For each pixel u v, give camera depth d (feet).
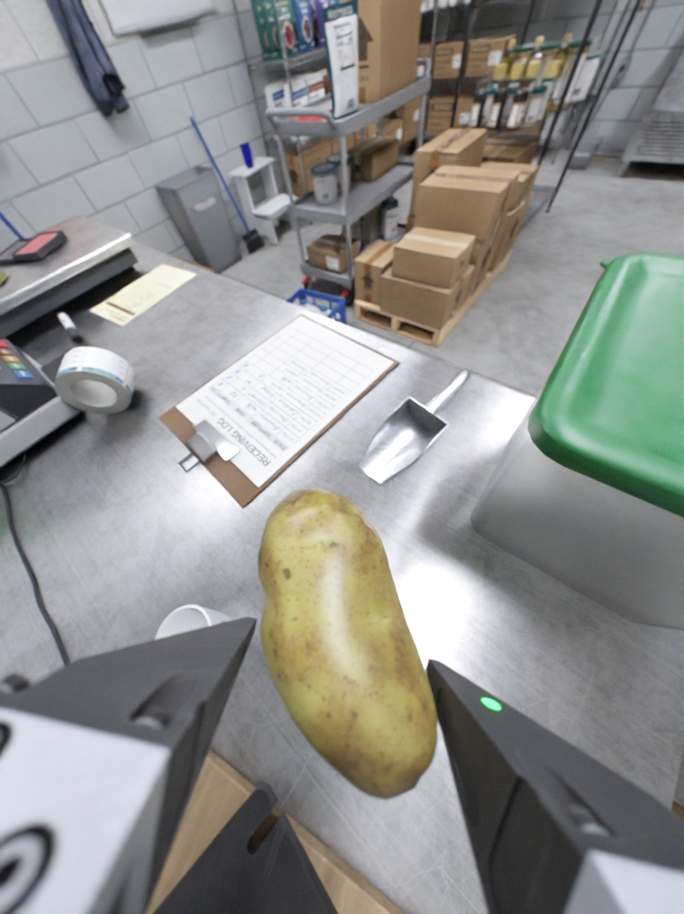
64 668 0.194
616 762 0.676
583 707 0.730
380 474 1.137
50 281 1.993
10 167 5.330
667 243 6.402
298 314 1.779
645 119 7.314
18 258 2.147
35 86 5.112
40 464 1.401
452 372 1.372
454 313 5.384
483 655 0.809
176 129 6.797
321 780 0.722
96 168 6.144
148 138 6.517
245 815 0.656
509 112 5.621
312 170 5.365
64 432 1.497
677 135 7.192
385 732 0.254
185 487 1.226
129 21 5.516
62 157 5.727
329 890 0.607
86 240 2.235
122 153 6.329
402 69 4.744
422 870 0.631
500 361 5.221
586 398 0.481
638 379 0.488
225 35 6.637
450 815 0.666
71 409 1.479
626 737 0.695
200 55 6.490
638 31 7.665
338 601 0.307
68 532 1.184
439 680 0.312
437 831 0.657
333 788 0.712
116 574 1.066
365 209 5.360
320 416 1.315
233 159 7.994
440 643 0.836
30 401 1.336
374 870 0.639
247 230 8.403
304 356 1.545
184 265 2.336
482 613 0.861
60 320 2.123
